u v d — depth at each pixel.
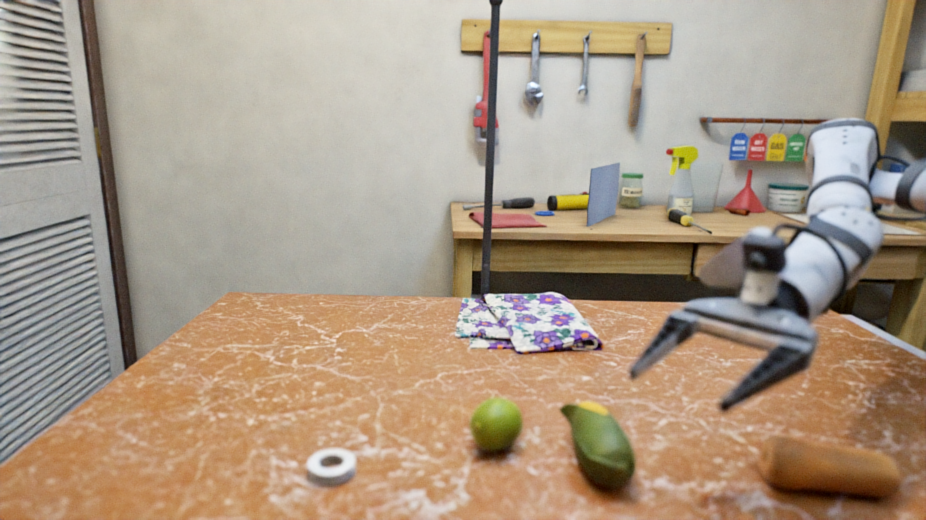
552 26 1.755
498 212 1.703
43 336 1.570
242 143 1.853
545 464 0.684
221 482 0.638
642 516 0.598
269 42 1.778
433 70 1.802
